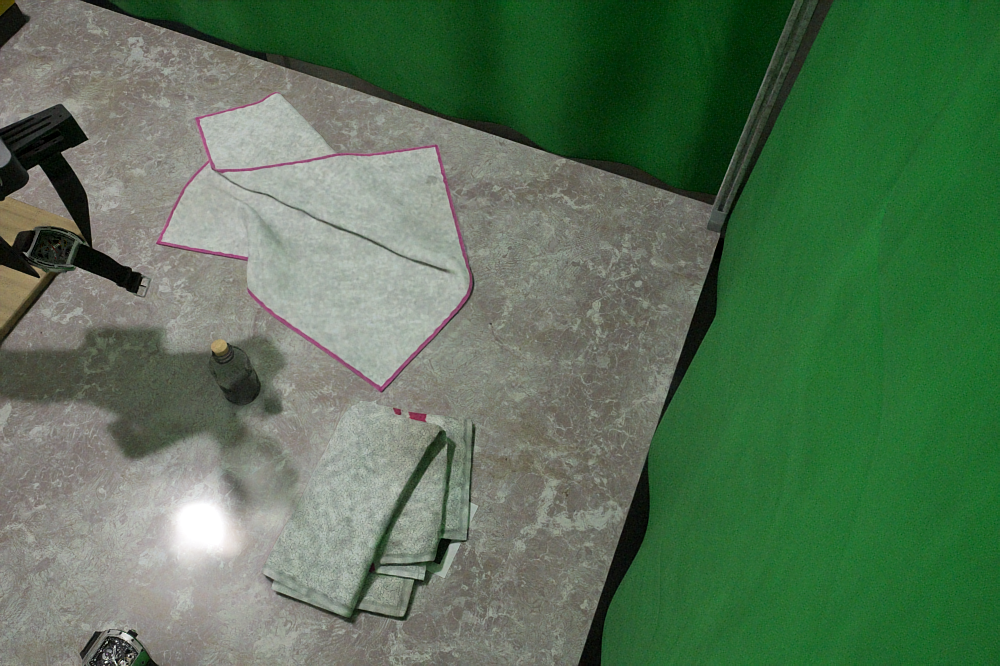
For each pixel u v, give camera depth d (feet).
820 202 1.393
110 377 3.001
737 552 1.056
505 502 2.820
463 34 3.273
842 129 1.353
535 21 3.104
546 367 3.079
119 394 2.969
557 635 2.615
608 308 3.215
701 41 2.900
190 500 2.788
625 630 2.084
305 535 2.663
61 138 2.252
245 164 3.486
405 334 3.119
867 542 0.573
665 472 2.594
